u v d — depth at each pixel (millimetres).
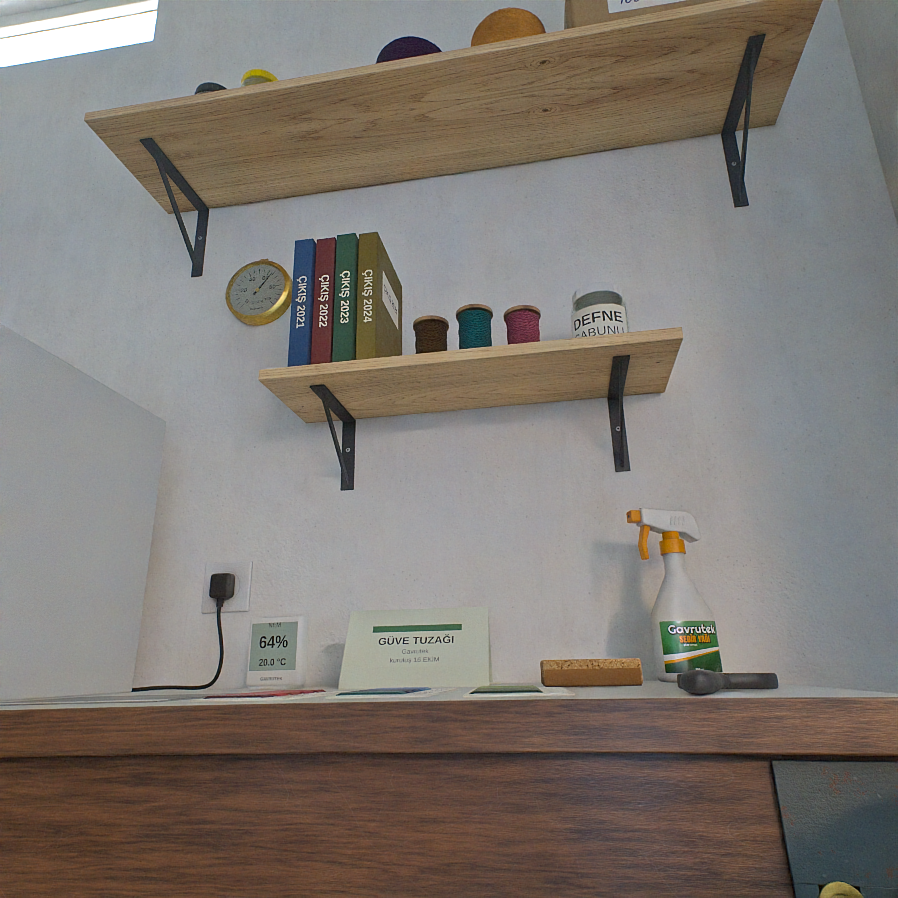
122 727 523
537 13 1390
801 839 442
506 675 990
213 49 1530
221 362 1258
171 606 1121
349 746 488
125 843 523
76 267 1397
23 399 843
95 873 521
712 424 1054
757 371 1068
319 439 1170
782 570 968
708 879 449
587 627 991
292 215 1339
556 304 1170
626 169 1232
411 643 863
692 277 1140
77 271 1393
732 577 977
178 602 1121
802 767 454
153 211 1409
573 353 935
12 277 1420
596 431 1084
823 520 980
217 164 1260
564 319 1158
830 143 1173
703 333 1104
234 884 500
